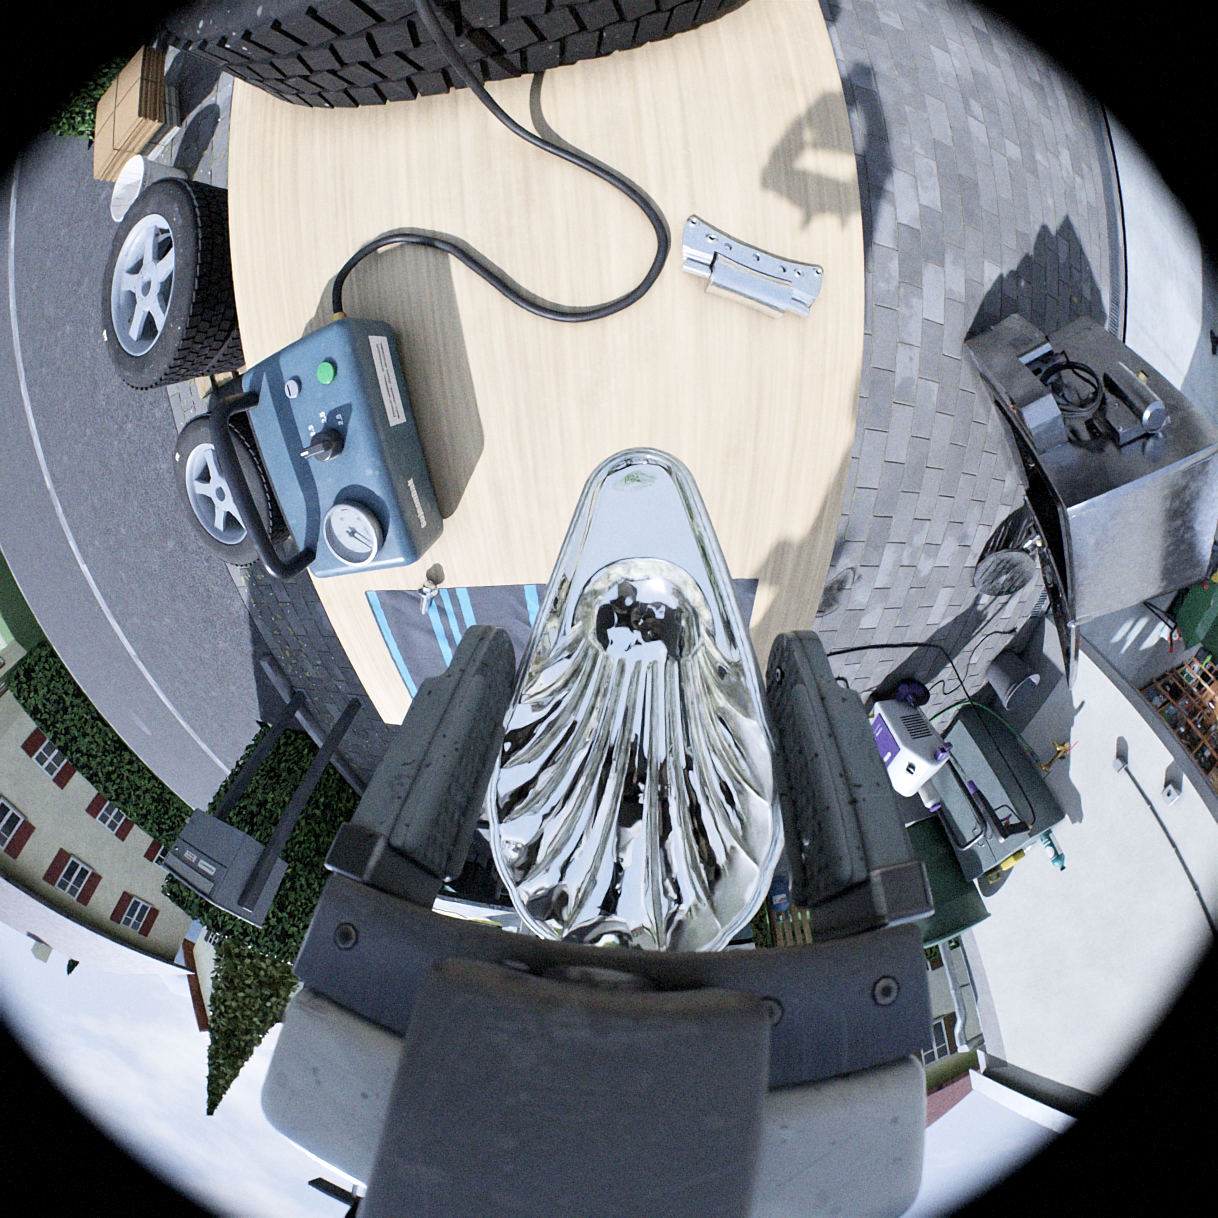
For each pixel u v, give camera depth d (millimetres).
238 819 1538
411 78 117
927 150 361
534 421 350
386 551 331
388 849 60
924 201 481
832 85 108
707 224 232
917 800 1782
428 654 528
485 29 77
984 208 404
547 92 158
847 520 1114
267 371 237
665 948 97
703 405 328
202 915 990
